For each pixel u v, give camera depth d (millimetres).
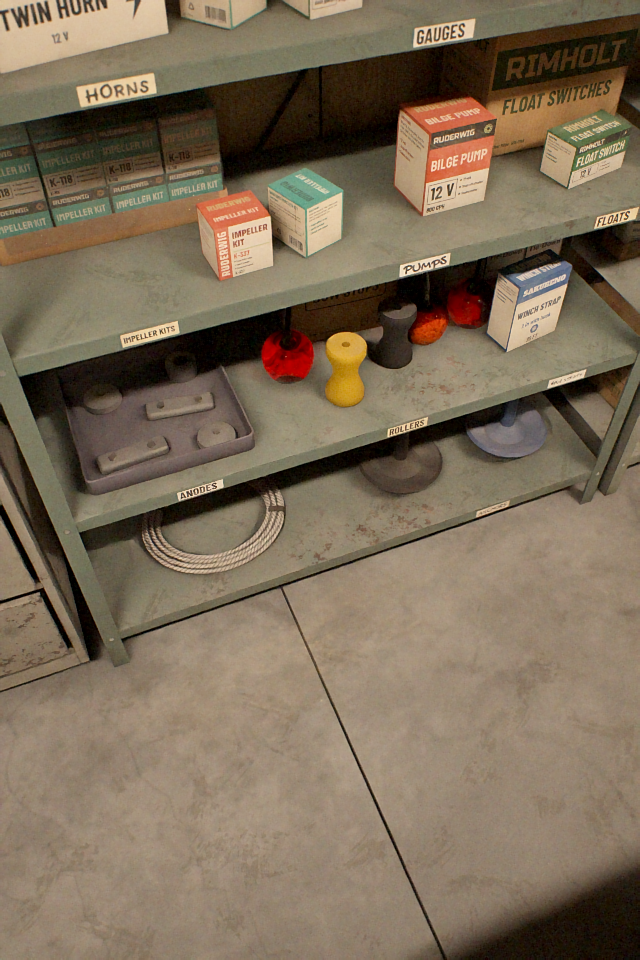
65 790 1569
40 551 1415
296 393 1552
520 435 1929
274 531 1772
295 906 1439
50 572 1468
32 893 1450
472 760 1608
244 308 1170
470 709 1676
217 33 935
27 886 1458
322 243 1227
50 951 1391
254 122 1395
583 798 1559
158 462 1390
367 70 1403
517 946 1397
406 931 1413
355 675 1725
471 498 1862
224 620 1810
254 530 1806
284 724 1656
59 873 1473
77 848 1501
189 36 930
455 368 1596
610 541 1945
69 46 888
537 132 1408
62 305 1154
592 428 2002
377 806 1563
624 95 1568
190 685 1711
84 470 1380
